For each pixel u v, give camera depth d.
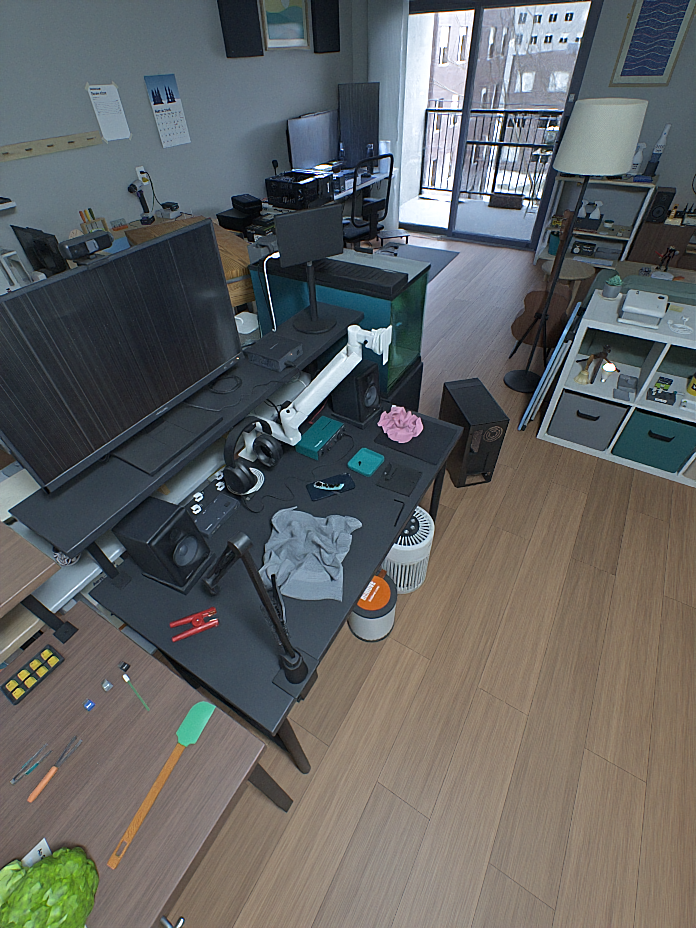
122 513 0.839
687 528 2.066
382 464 1.376
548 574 1.913
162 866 0.711
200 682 1.414
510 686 1.587
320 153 4.350
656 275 3.092
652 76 3.552
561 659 1.650
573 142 1.962
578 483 2.296
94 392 0.774
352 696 1.579
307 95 4.217
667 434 2.162
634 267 3.325
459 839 1.287
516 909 1.180
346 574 1.094
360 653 1.690
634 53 3.525
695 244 4.032
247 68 3.552
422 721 1.514
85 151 2.765
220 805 0.767
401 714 1.532
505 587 1.874
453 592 1.865
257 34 3.467
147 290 0.793
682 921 1.154
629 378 2.250
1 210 2.506
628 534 2.052
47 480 0.756
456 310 3.818
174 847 0.728
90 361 0.747
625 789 1.360
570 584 1.874
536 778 1.387
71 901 0.616
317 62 4.179
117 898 0.686
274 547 1.109
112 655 0.965
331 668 1.653
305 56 4.027
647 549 1.989
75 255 0.663
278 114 3.993
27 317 0.641
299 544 1.115
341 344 1.593
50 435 0.733
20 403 0.674
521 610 1.796
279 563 1.068
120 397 0.823
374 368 1.420
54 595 1.055
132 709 0.884
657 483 2.278
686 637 1.694
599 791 1.358
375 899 1.202
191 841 0.733
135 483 0.880
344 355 1.105
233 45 3.324
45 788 0.793
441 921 1.168
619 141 1.885
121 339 0.783
